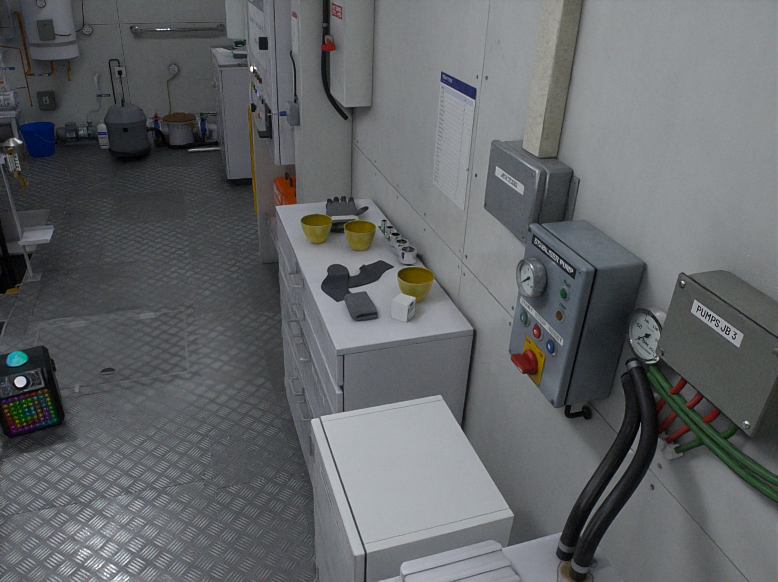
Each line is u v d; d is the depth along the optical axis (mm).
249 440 2490
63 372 2806
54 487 2222
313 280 1758
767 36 696
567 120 1100
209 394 2726
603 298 952
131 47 5726
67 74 5253
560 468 1272
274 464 2384
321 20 2260
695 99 814
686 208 856
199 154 5630
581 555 830
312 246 1948
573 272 942
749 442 796
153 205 4552
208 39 5907
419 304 1668
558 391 1028
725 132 774
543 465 1339
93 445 2419
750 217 755
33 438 2431
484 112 1399
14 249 4341
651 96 892
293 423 2590
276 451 2445
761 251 745
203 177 5107
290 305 1950
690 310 766
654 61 876
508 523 991
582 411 1146
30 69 5447
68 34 5189
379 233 2054
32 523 2078
